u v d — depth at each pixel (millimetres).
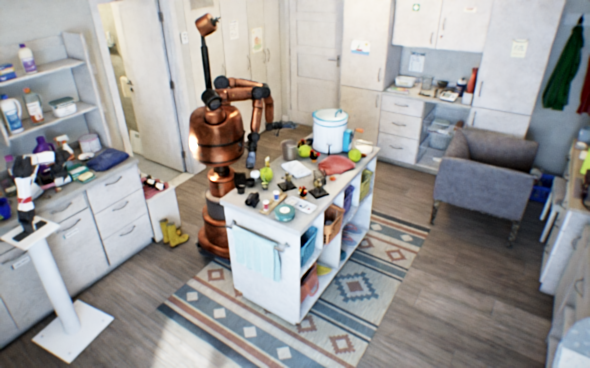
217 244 3060
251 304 2864
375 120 4432
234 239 2465
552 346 2345
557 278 2712
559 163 3949
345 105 4585
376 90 4293
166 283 3095
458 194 3278
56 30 2931
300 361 2442
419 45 3933
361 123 4557
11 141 2869
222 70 4565
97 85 3323
